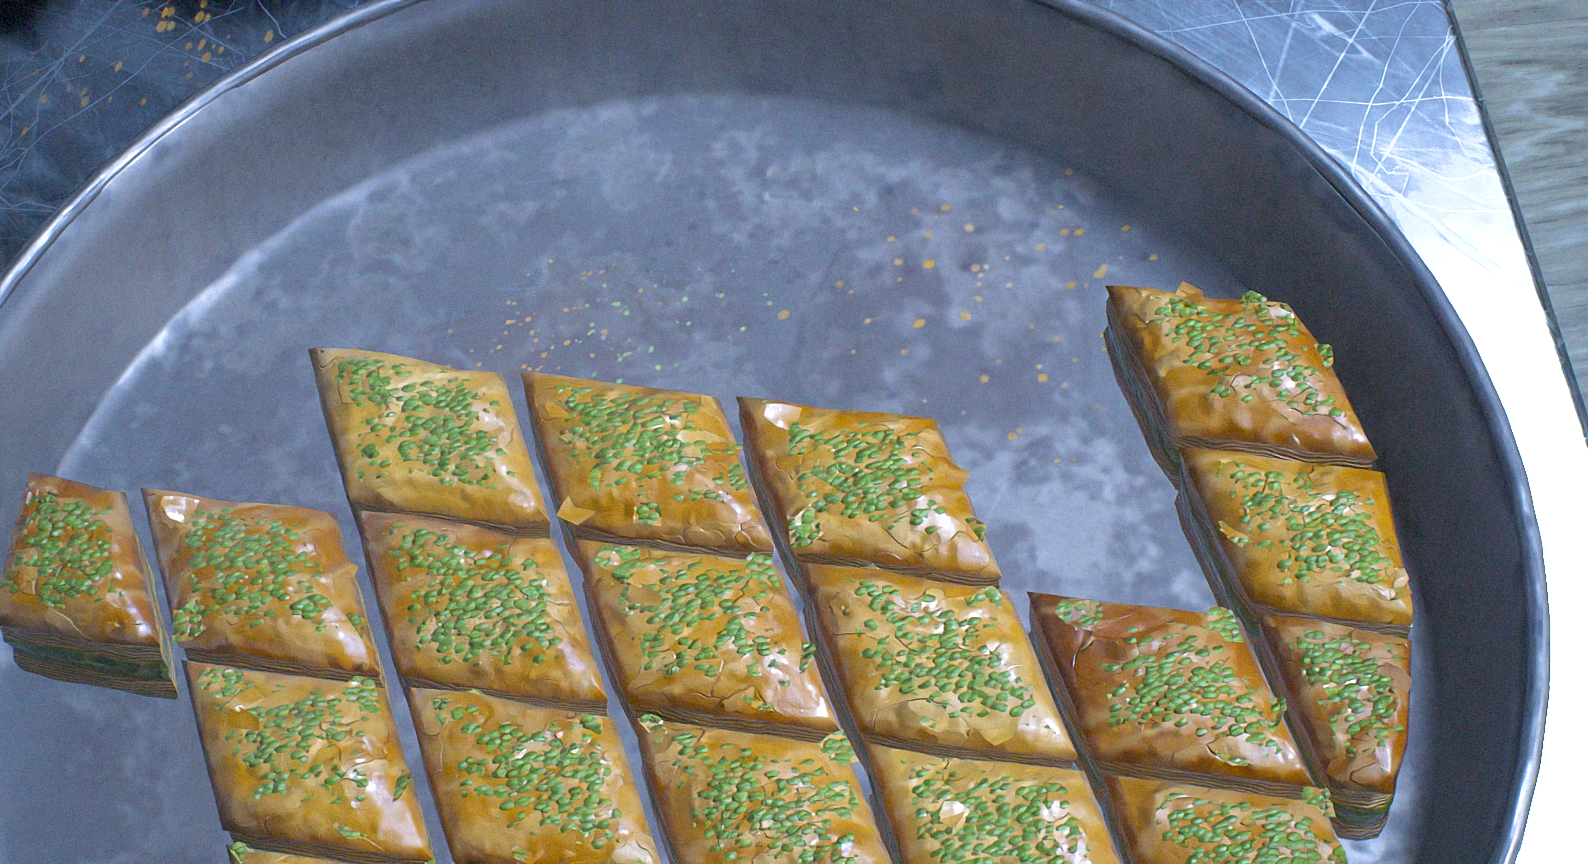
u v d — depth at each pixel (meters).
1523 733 0.589
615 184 0.717
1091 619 0.614
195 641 0.623
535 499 0.636
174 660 0.653
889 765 0.600
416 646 0.618
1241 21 0.738
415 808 0.602
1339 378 0.674
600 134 0.725
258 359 0.694
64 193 0.723
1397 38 0.734
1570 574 0.653
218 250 0.701
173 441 0.683
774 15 0.715
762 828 0.590
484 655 0.616
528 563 0.625
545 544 0.630
